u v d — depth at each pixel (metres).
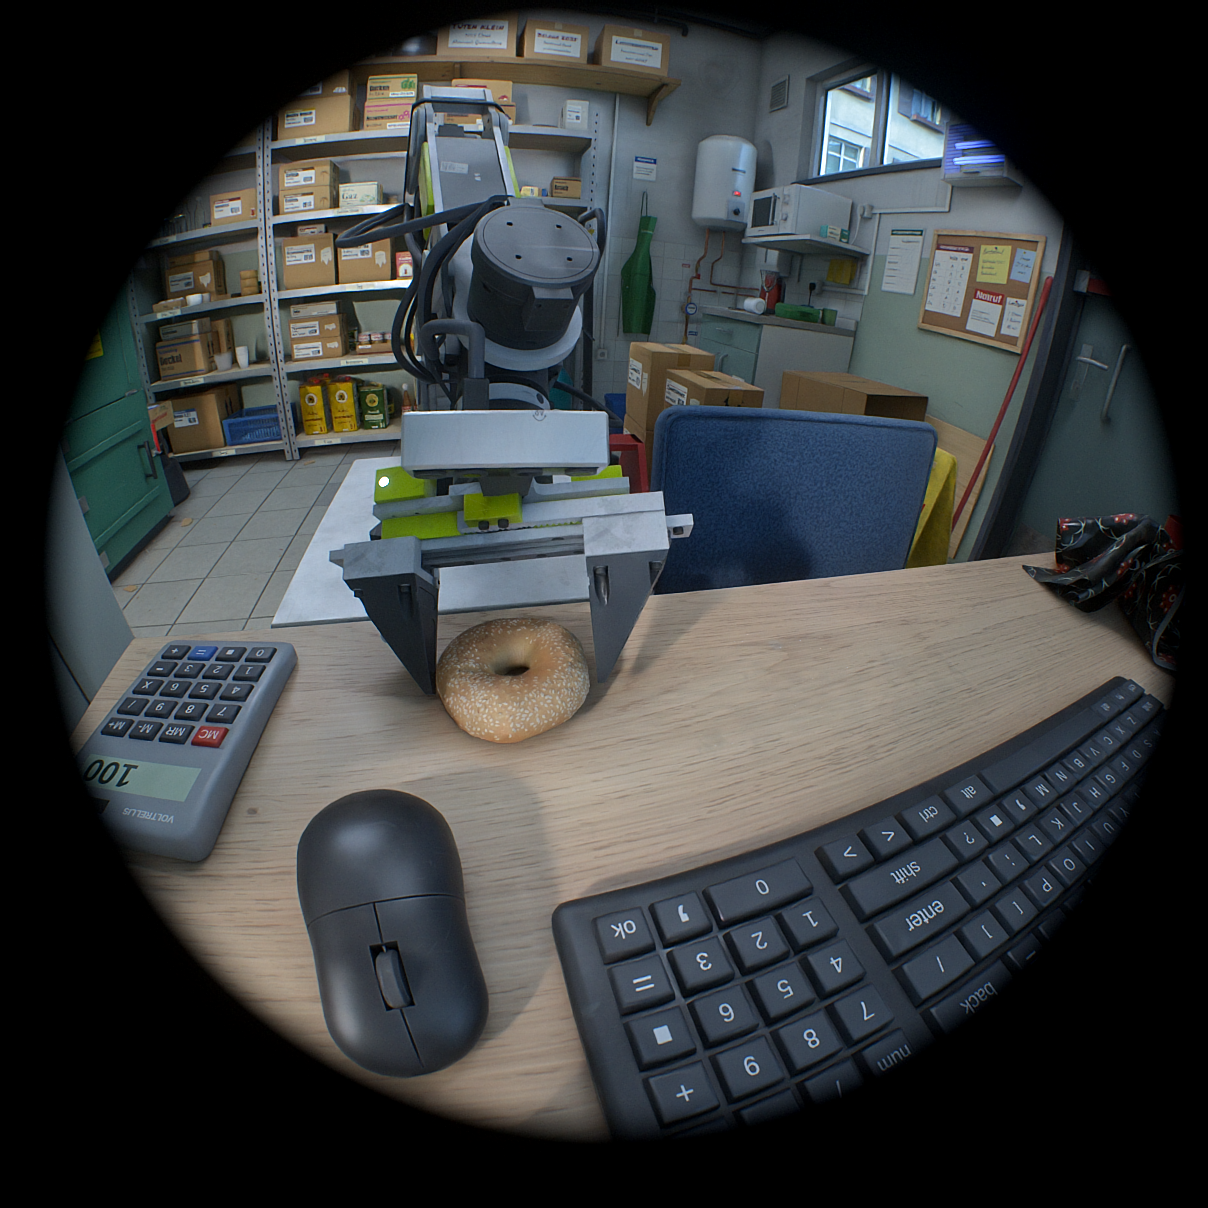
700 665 0.306
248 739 0.212
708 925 0.154
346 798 0.176
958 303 1.665
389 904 0.137
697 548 0.591
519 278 0.201
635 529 0.255
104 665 0.499
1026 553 1.668
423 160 0.309
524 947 0.159
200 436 2.506
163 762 0.182
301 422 3.034
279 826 0.186
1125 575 0.371
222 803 0.181
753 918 0.161
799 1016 0.127
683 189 2.892
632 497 0.258
